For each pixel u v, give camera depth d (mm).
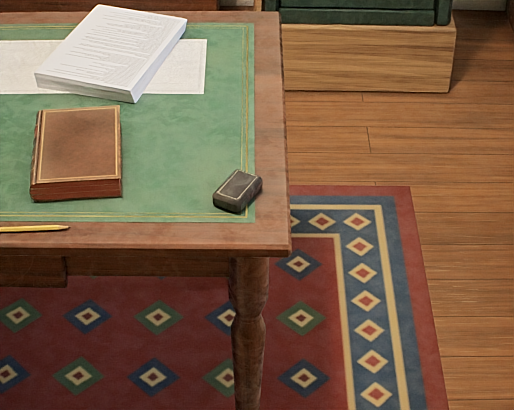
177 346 2645
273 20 2369
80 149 1916
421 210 3071
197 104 2105
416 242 2961
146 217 1837
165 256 1796
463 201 3105
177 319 2718
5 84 2158
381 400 2514
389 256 2911
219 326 2700
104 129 1964
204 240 1793
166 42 2225
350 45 3434
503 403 2510
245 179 1878
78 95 2128
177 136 2021
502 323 2719
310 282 2829
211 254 1793
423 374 2579
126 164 1952
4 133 2026
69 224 1821
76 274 1902
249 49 2269
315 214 3046
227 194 1845
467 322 2722
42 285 1890
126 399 2509
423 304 2770
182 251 1789
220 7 3985
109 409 2484
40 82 2140
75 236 1797
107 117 1994
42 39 2300
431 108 3477
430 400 2515
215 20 2367
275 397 2520
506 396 2527
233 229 1816
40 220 1827
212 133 2030
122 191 1891
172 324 2704
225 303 2765
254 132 2033
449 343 2664
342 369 2591
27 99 2117
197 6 3478
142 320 2713
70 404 2493
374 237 2971
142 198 1877
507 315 2742
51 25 2347
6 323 2696
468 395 2531
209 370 2585
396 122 3412
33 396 2510
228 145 2000
